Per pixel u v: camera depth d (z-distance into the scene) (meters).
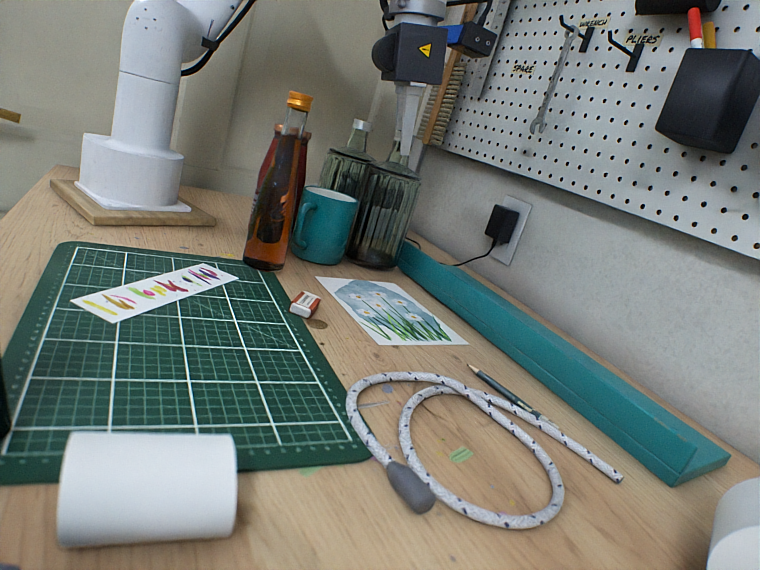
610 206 0.655
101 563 0.185
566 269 0.717
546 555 0.266
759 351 0.474
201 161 0.938
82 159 0.618
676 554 0.294
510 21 0.830
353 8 0.942
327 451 0.297
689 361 0.540
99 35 0.762
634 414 0.406
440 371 0.460
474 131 0.901
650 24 0.586
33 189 0.608
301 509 0.250
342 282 0.619
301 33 0.919
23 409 0.245
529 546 0.269
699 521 0.337
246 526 0.228
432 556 0.244
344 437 0.316
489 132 0.863
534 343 0.512
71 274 0.410
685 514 0.341
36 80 0.746
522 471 0.341
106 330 0.345
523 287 0.794
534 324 0.639
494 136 0.850
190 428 0.277
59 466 0.219
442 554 0.247
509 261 0.822
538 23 0.767
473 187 0.930
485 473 0.327
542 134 0.747
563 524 0.296
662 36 0.570
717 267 0.520
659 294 0.581
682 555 0.295
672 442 0.374
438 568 0.237
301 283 0.574
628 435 0.410
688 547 0.304
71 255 0.447
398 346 0.486
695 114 0.468
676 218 0.550
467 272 0.875
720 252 0.518
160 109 0.595
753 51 0.441
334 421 0.330
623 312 0.625
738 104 0.451
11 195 0.799
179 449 0.199
